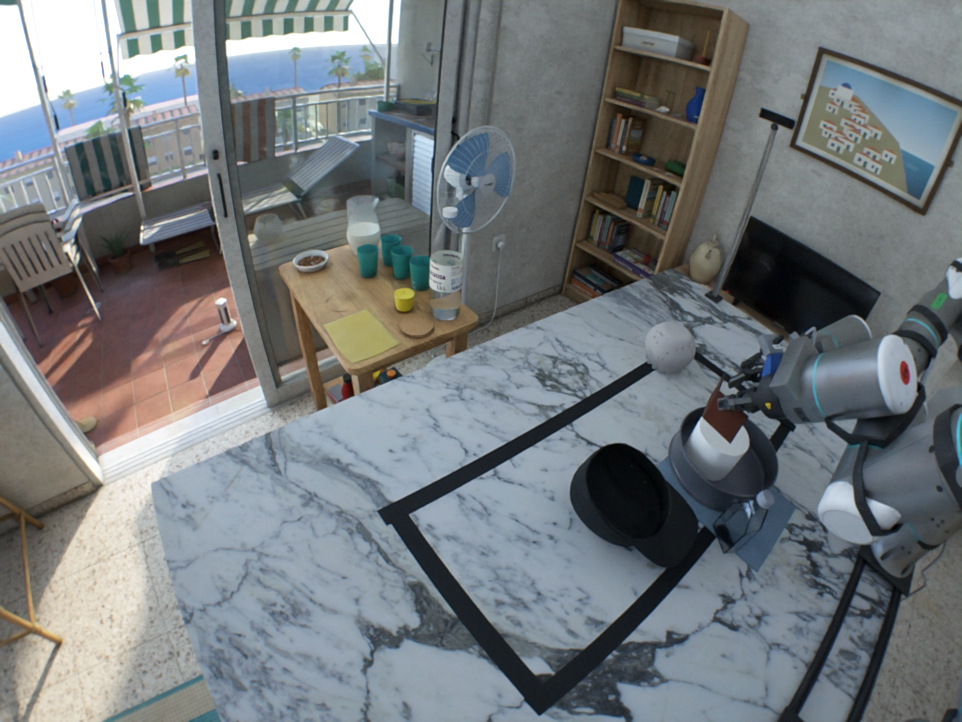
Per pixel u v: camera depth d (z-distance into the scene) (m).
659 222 2.203
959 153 1.018
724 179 1.977
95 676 0.806
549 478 0.881
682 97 1.934
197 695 0.882
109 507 1.282
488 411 1.007
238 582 0.612
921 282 1.337
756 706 0.510
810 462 0.960
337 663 0.545
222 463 0.792
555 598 0.680
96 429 1.545
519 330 1.257
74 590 0.988
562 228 2.503
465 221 1.512
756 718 0.493
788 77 1.474
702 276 2.114
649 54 1.715
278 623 0.574
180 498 0.707
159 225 2.588
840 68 1.263
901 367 0.371
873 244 1.476
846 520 0.386
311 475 0.813
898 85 1.102
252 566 0.641
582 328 1.300
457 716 0.507
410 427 0.944
